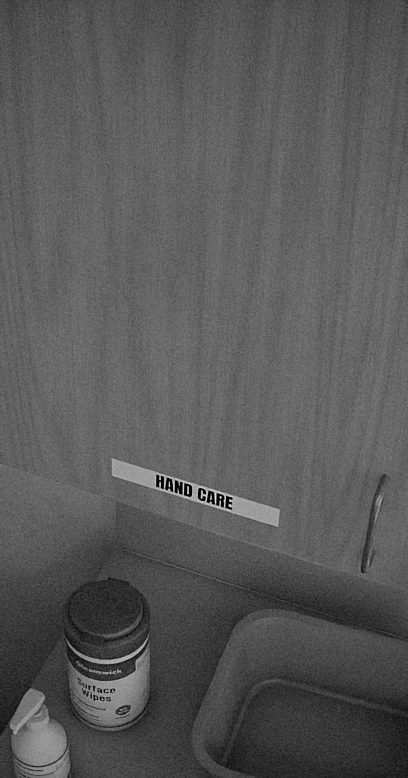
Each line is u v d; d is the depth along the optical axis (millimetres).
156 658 1700
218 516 1249
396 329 1024
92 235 1086
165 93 968
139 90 975
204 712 1500
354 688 1641
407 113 900
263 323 1074
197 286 1077
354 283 1012
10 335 1202
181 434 1196
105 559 1917
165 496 1260
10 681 2260
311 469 1159
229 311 1080
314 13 878
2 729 2389
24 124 1039
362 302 1020
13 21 979
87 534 1896
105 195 1053
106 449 1251
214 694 1520
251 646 1625
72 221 1085
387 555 1192
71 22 959
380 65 884
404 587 1210
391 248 977
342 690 1649
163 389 1168
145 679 1576
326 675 1645
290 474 1174
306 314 1050
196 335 1112
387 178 940
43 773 1468
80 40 967
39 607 2070
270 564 1748
